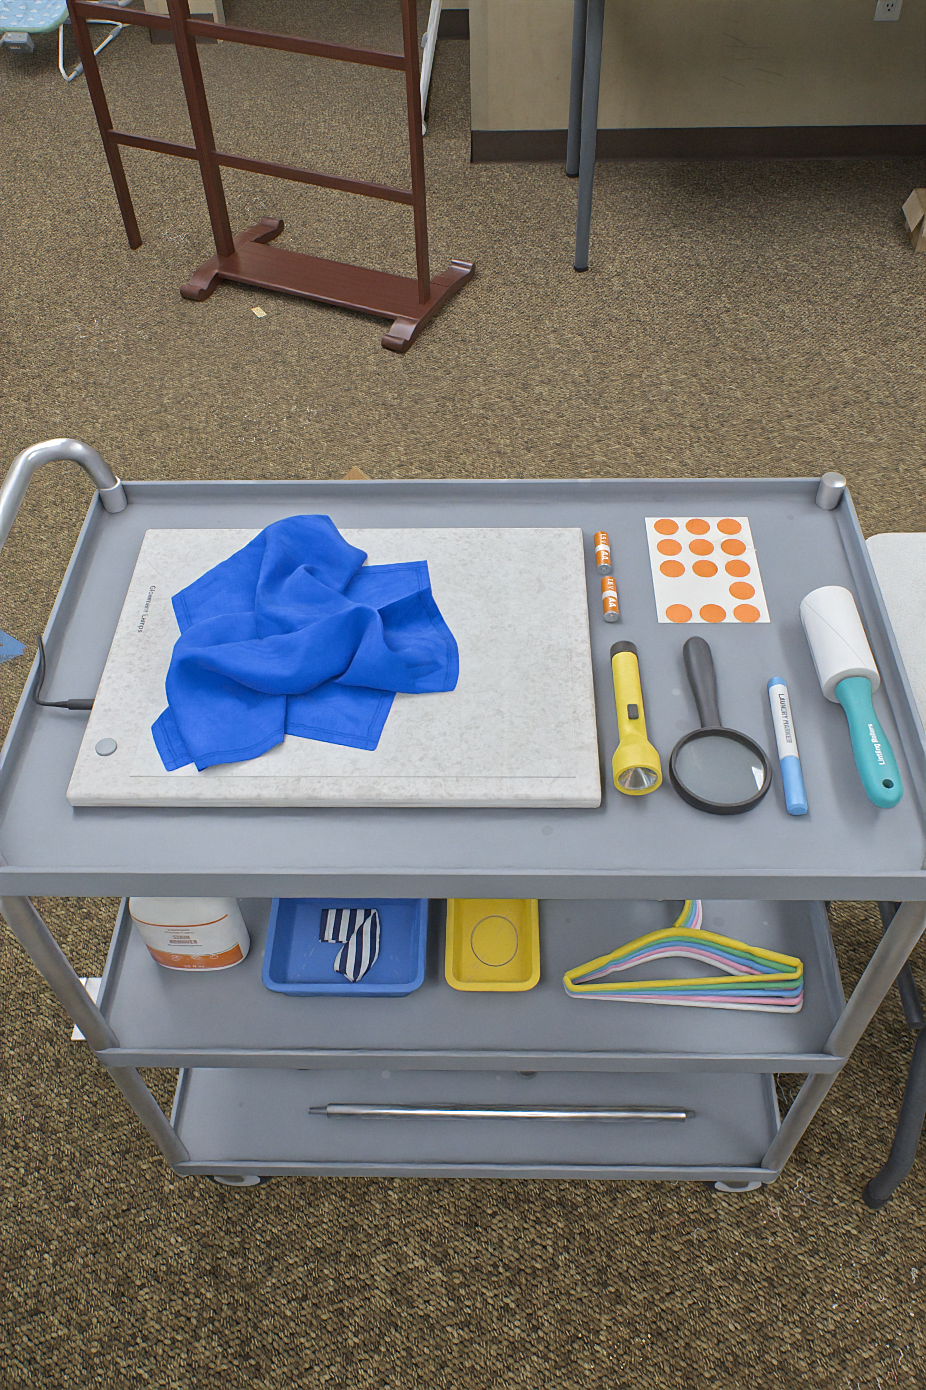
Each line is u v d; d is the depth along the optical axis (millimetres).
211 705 965
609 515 1164
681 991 1170
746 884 868
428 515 1169
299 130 3729
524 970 1208
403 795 916
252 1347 1426
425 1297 1459
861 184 3406
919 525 2405
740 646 1041
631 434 2631
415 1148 1435
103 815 933
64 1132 1606
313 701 977
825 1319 1433
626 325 2930
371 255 3190
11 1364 1419
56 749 979
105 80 4029
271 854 905
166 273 3148
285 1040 1167
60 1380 1407
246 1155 1433
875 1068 1643
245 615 1025
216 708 965
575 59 3211
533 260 3154
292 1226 1518
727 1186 1489
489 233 3258
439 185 3457
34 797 946
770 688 993
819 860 891
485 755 938
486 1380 1397
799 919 1246
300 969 1215
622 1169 1392
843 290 3019
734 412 2678
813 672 1019
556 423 2664
